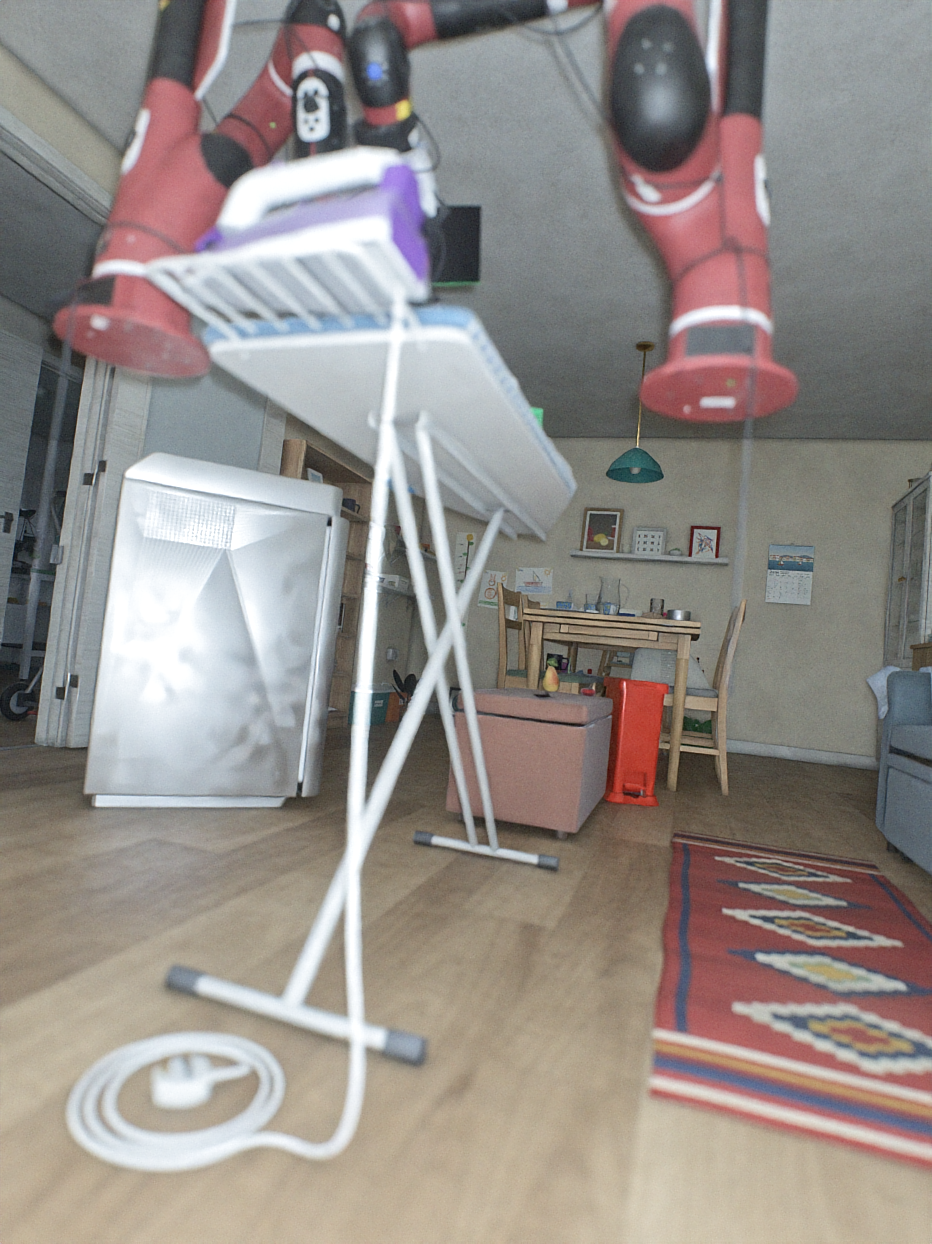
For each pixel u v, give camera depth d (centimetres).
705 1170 68.6
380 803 108.6
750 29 94.0
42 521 81.7
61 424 648.8
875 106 203.0
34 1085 70.6
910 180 231.4
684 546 511.6
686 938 130.3
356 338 81.9
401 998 98.4
